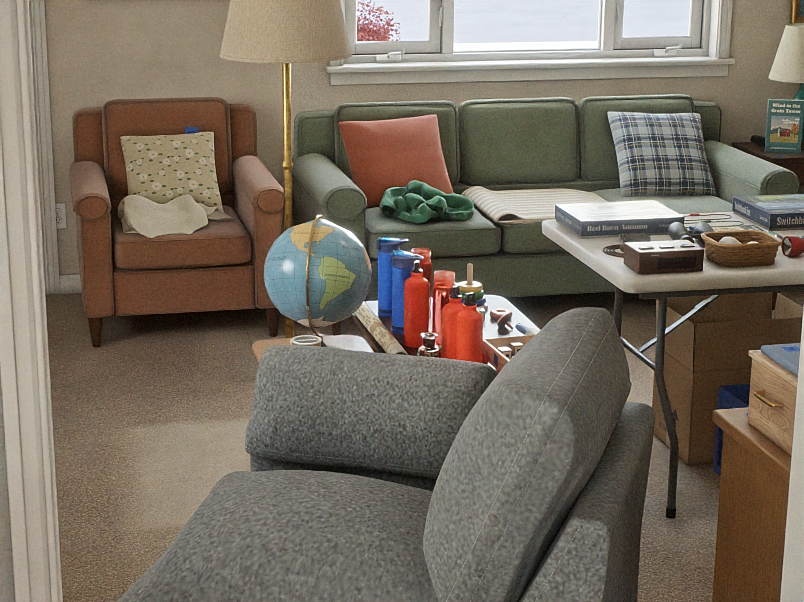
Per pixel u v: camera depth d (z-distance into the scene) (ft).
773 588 9.601
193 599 9.513
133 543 13.981
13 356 6.633
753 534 9.842
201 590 9.535
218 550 9.685
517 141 22.313
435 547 9.007
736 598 10.147
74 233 22.066
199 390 18.123
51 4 21.169
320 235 13.817
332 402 10.946
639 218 15.246
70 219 22.001
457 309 14.109
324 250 13.731
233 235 19.685
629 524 9.640
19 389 6.698
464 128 22.202
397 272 15.453
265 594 9.443
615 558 9.042
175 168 20.686
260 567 9.542
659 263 13.796
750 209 15.918
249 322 20.877
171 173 20.637
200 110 21.271
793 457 8.136
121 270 19.586
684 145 22.250
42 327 6.680
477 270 20.442
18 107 6.397
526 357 9.460
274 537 9.674
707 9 23.604
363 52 22.689
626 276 13.750
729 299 16.703
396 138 21.440
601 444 9.004
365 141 21.356
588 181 22.700
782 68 22.845
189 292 19.782
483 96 22.885
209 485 15.316
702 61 23.355
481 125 22.139
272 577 9.490
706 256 14.380
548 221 15.911
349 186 19.726
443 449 10.745
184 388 18.190
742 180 21.556
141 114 21.083
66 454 16.105
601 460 9.388
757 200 16.130
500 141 22.221
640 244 14.024
